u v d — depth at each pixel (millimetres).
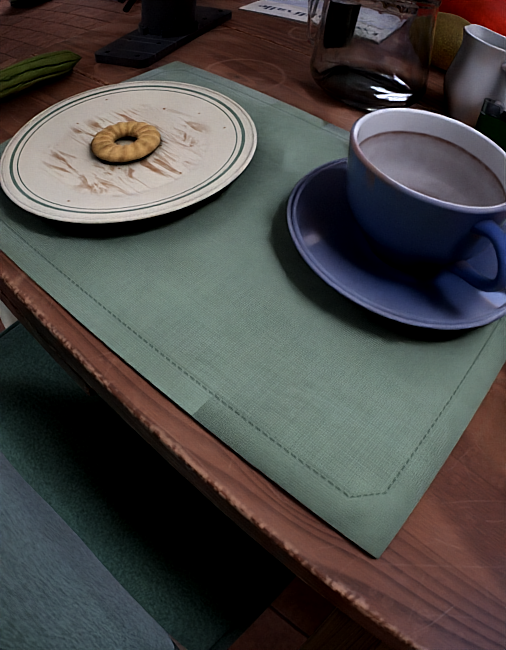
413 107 459
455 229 246
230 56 500
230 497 227
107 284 290
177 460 243
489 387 267
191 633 416
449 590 204
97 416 532
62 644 139
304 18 591
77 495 481
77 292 286
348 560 212
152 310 281
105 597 245
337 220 318
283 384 258
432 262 271
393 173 321
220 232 320
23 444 507
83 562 277
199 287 293
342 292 270
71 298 284
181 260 304
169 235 317
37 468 495
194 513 480
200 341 271
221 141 360
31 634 120
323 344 274
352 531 216
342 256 297
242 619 433
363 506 223
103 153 340
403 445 242
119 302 283
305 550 214
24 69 411
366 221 272
